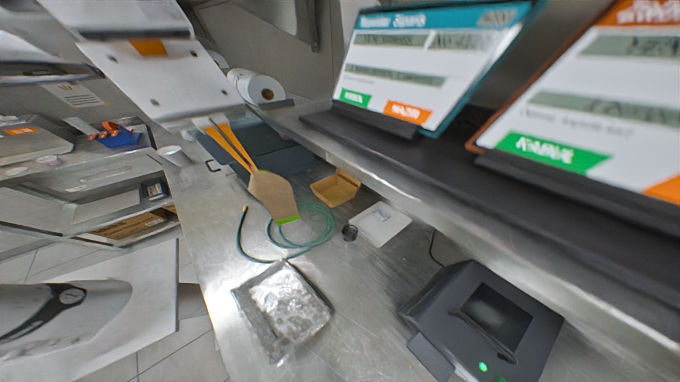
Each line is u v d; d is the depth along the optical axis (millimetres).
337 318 367
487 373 222
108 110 1040
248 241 502
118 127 918
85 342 369
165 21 153
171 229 1485
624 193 118
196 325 997
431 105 193
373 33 216
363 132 243
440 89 183
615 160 123
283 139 577
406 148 209
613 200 122
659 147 110
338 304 385
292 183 694
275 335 345
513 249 129
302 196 639
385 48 211
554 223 127
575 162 134
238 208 597
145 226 1336
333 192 652
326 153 248
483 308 273
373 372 308
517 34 139
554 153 140
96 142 963
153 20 149
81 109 982
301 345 303
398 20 193
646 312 100
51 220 1278
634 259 107
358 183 582
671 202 107
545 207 139
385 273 434
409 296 396
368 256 467
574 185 133
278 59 617
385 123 227
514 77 234
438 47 175
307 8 379
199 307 635
